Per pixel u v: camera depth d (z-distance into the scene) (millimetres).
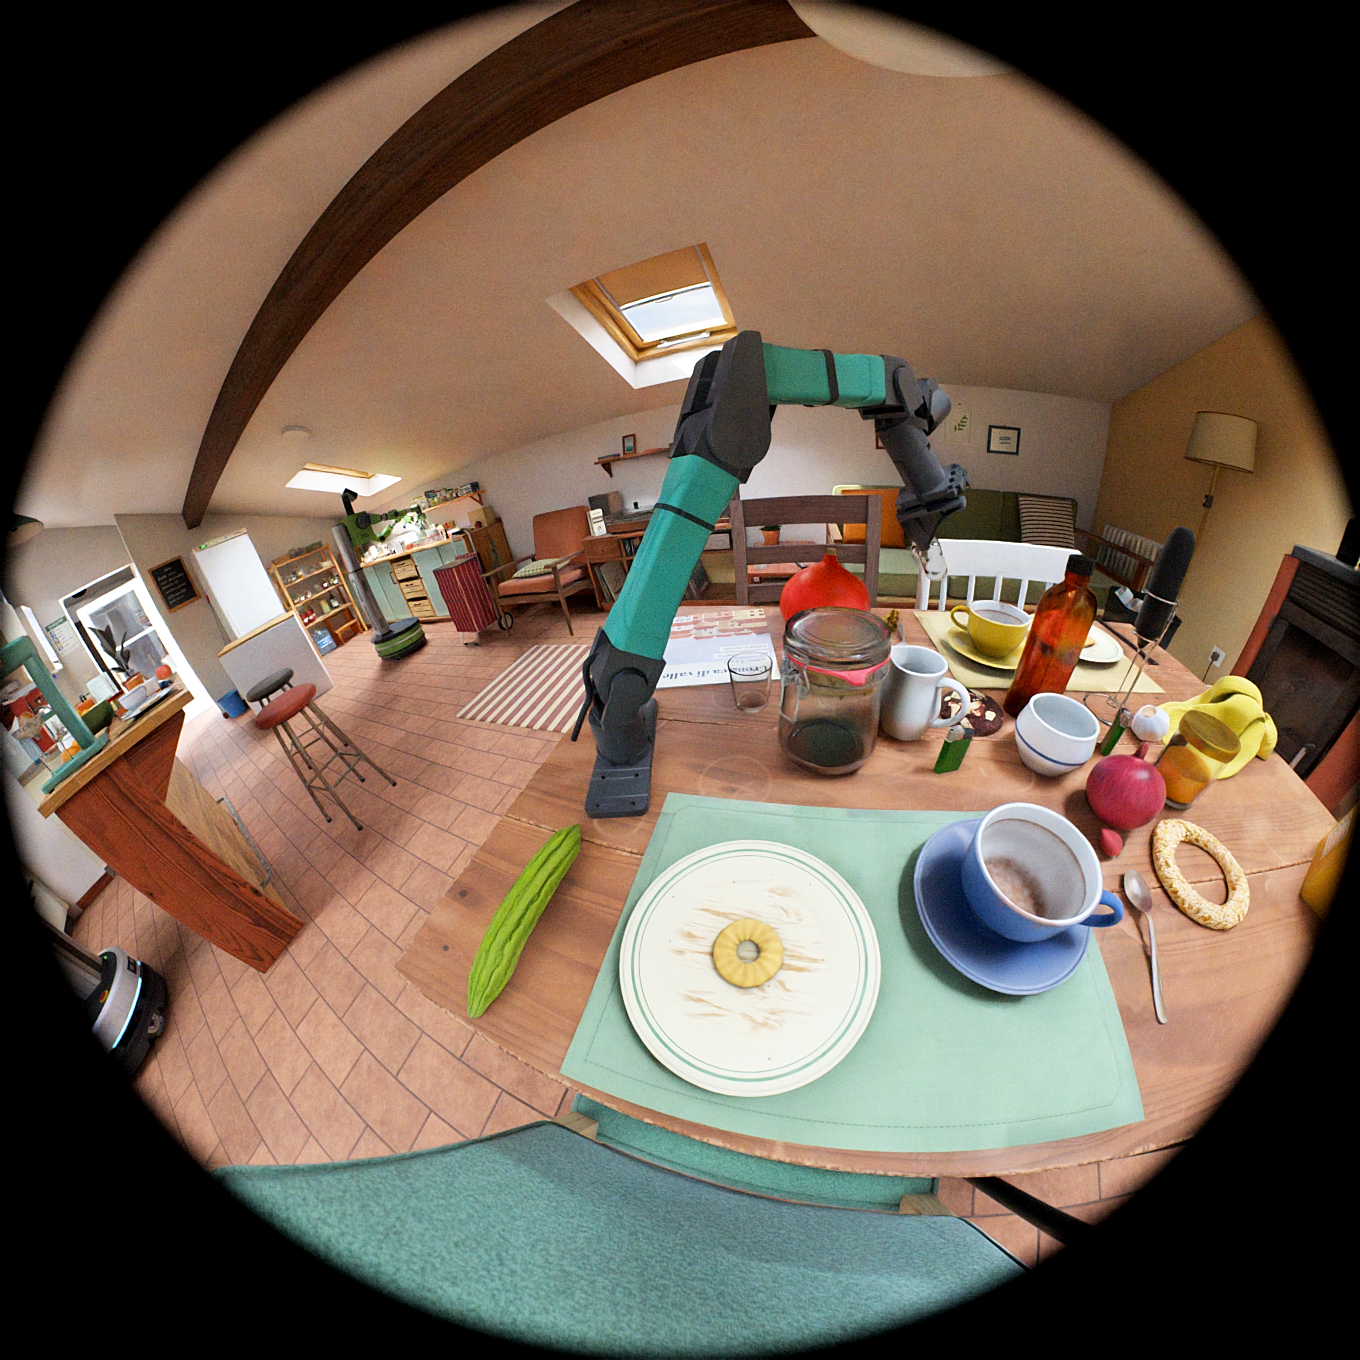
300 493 2611
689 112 420
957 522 2005
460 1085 529
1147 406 1025
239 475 1816
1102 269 537
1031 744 293
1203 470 788
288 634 2287
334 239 498
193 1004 474
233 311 585
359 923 892
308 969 719
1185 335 554
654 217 808
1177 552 211
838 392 313
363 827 1274
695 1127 138
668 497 319
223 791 1529
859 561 909
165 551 1825
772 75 297
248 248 398
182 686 648
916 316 1196
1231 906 104
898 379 314
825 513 890
